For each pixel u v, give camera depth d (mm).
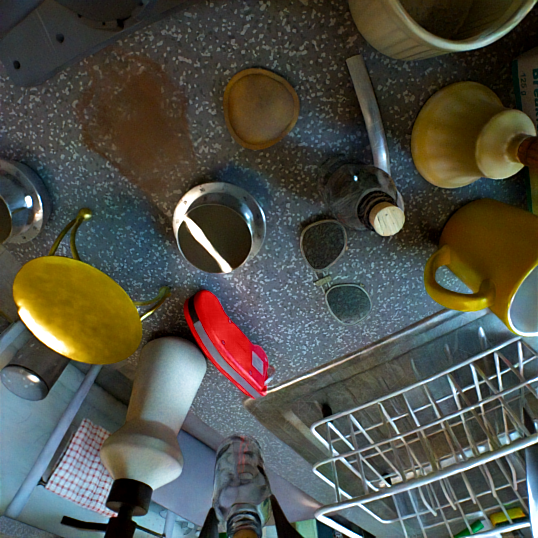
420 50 144
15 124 191
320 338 299
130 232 238
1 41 156
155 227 236
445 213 233
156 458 189
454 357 327
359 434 404
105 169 211
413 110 194
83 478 1036
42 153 203
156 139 202
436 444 433
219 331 242
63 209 226
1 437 1109
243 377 248
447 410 383
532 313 192
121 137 200
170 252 248
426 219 235
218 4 161
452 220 227
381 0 122
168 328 290
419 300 278
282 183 220
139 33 168
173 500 996
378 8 132
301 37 172
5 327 1481
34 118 190
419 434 265
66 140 199
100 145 203
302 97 190
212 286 266
